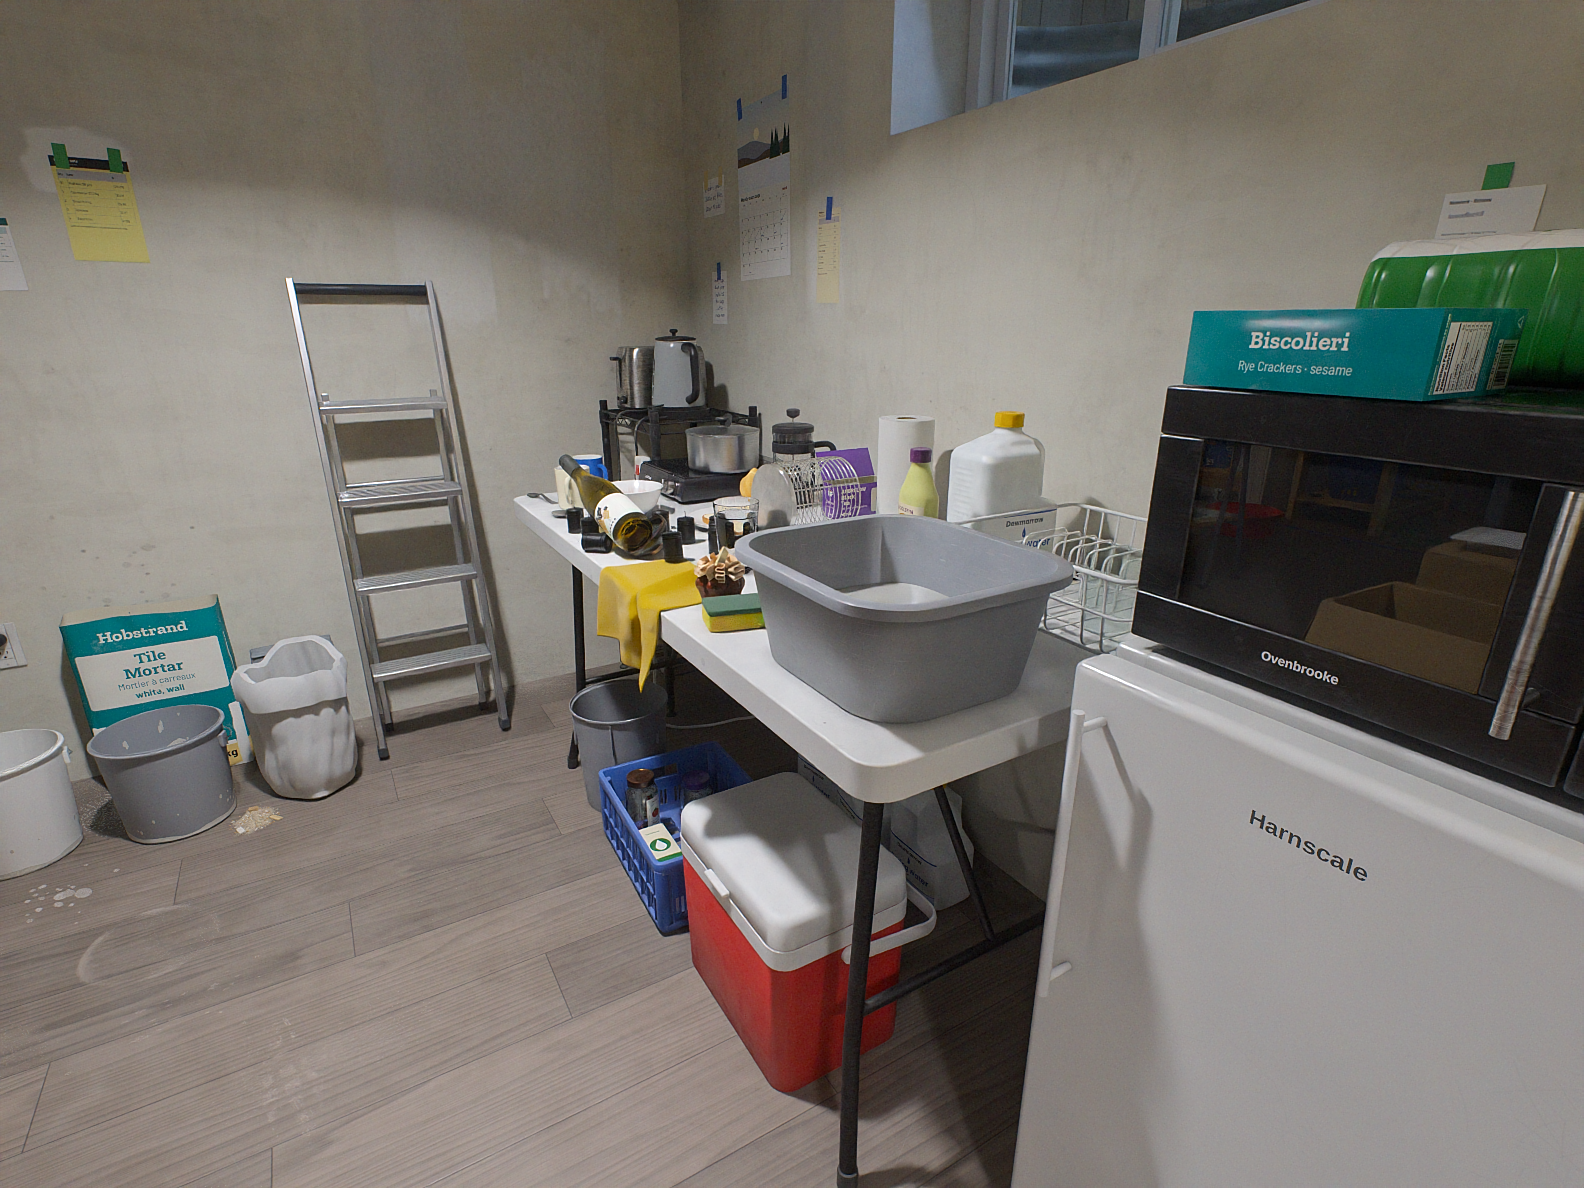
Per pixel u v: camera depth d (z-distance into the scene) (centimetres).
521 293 236.6
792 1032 122.4
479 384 237.8
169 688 207.9
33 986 148.0
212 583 217.7
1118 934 81.1
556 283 240.8
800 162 197.3
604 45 229.3
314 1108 124.8
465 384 235.9
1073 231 134.2
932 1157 117.2
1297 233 105.2
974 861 181.1
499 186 225.9
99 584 205.2
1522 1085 53.2
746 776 183.6
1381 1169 62.3
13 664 200.6
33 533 195.8
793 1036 122.8
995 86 172.2
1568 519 47.9
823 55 182.5
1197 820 71.0
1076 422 140.4
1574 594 51.5
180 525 210.4
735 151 222.7
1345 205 100.0
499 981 148.7
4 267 180.2
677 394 227.3
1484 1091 55.2
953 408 166.2
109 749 190.5
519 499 198.0
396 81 207.2
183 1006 143.6
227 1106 125.2
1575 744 53.8
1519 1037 52.9
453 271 226.0
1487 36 86.0
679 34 238.5
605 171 238.9
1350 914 60.9
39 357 187.5
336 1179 114.5
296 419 216.9
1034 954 154.6
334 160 205.2
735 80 216.3
